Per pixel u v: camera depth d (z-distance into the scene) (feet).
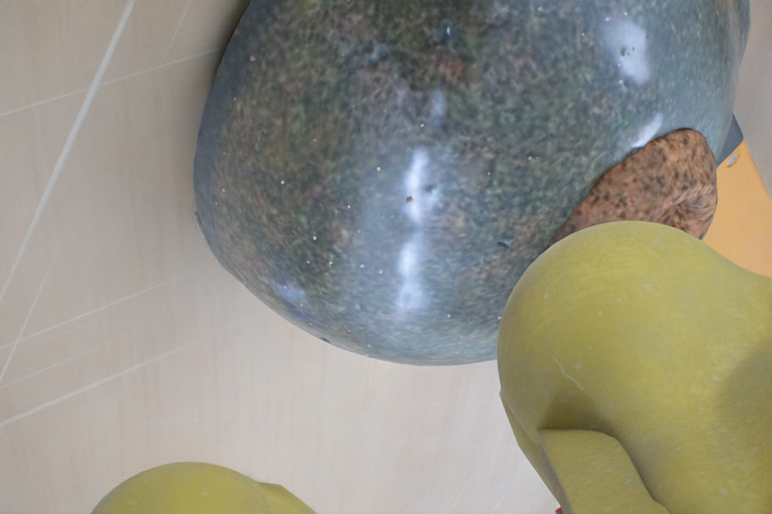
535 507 2.029
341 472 1.560
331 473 1.546
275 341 1.295
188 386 1.254
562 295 0.347
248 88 0.952
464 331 1.004
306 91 0.930
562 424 0.348
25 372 1.097
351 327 1.015
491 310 0.990
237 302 1.215
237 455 1.390
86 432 1.202
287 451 1.449
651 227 0.356
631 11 0.938
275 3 0.938
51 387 1.130
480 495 1.865
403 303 0.980
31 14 0.869
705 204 1.015
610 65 0.931
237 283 1.196
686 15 0.969
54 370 1.118
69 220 1.014
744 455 0.307
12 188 0.957
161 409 1.251
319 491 1.557
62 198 0.994
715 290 0.347
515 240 0.950
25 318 1.054
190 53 0.979
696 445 0.314
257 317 1.250
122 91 0.962
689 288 0.343
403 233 0.942
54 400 1.144
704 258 0.352
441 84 0.909
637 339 0.337
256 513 0.388
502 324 0.362
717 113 1.020
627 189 0.955
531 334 0.350
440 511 1.814
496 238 0.946
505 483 1.893
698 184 0.985
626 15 0.936
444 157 0.918
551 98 0.919
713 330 0.341
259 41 0.943
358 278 0.972
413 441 1.624
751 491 0.298
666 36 0.955
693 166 0.983
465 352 1.036
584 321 0.342
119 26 0.921
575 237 0.358
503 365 0.360
